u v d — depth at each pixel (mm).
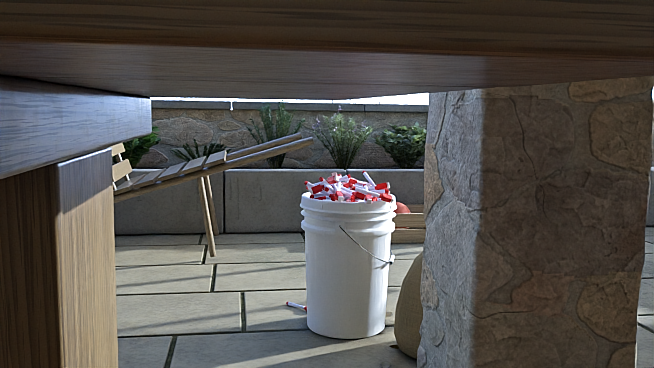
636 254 1191
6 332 481
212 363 1639
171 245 3060
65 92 459
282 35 175
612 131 1150
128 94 743
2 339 481
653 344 1827
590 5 189
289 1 174
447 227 1287
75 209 525
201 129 3830
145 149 3531
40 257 478
